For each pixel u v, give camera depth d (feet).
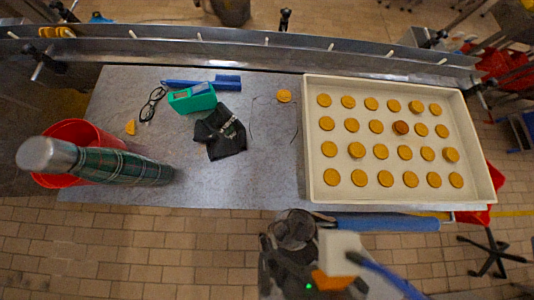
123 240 3.683
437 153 1.543
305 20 6.059
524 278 3.951
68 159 0.566
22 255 3.411
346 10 6.401
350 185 1.399
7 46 1.534
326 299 0.425
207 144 1.420
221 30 1.660
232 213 4.015
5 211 3.631
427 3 7.032
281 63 1.736
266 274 0.574
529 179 4.834
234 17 5.238
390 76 1.792
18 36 1.648
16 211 3.656
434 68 1.757
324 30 5.975
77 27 1.593
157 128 1.447
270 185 1.372
